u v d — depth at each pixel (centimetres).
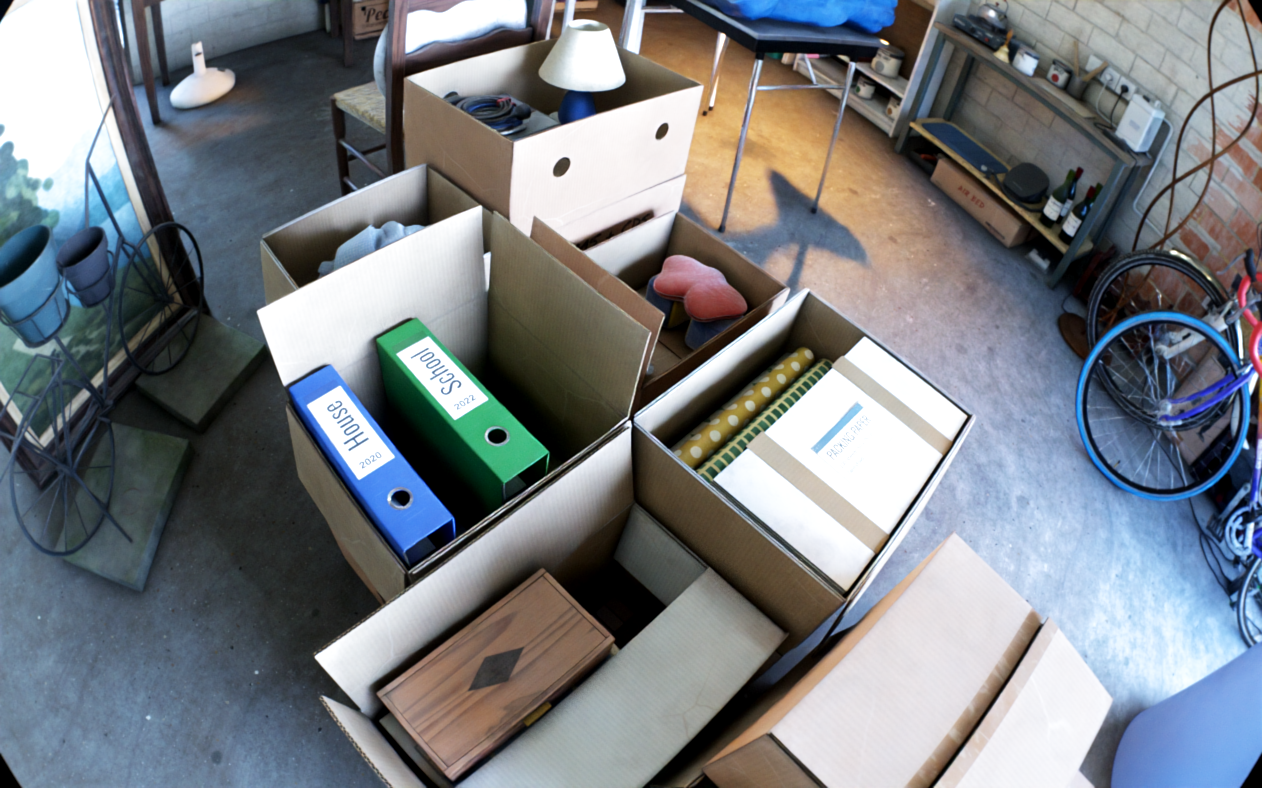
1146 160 192.8
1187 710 92.7
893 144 298.8
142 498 118.1
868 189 259.3
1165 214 204.1
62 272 90.6
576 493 91.6
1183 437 185.1
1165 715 100.9
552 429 116.5
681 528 101.6
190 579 113.7
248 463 135.3
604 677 85.2
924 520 153.6
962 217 262.1
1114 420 192.2
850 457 100.5
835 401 107.9
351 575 123.7
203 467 131.8
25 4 69.1
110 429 114.3
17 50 73.6
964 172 266.7
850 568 87.5
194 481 128.9
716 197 232.7
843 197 250.1
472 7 135.4
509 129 130.1
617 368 92.6
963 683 59.7
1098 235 235.6
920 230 245.4
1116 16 185.4
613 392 96.1
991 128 275.1
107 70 101.7
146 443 127.2
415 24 128.8
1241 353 138.0
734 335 127.9
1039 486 166.3
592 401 101.5
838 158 273.6
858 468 99.3
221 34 278.9
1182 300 208.3
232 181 205.5
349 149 171.0
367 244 110.3
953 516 155.5
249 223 190.5
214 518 124.4
